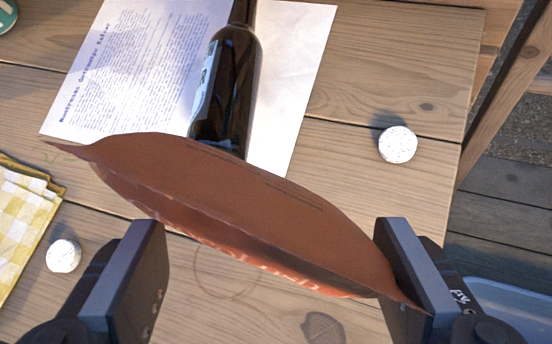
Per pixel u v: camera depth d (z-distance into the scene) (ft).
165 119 1.380
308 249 0.272
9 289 1.289
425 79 1.216
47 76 1.582
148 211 0.314
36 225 1.331
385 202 1.120
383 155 1.137
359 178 1.159
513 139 3.923
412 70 1.235
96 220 1.311
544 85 1.784
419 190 1.110
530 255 3.545
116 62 1.519
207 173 0.302
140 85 1.455
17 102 1.573
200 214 0.281
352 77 1.274
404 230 0.325
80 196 1.356
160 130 1.369
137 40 1.532
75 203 1.422
